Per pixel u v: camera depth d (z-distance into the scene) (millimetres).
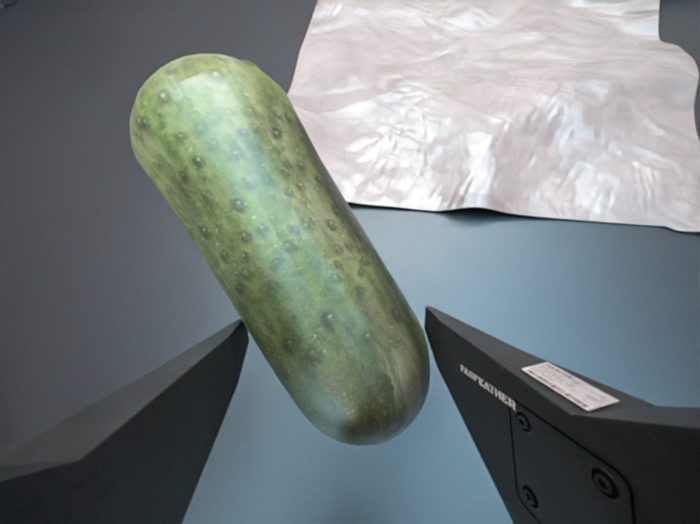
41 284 257
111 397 55
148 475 53
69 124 333
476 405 72
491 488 172
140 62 363
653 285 205
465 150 238
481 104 252
